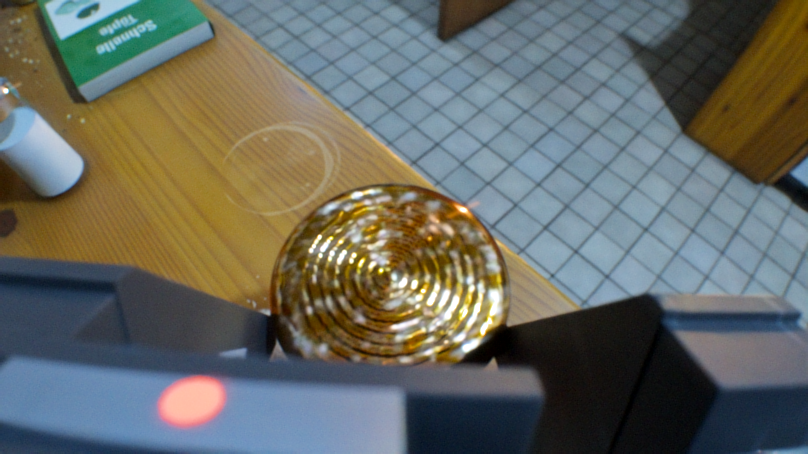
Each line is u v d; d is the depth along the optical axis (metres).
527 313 0.230
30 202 0.265
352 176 0.272
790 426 0.050
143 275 0.065
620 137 1.399
